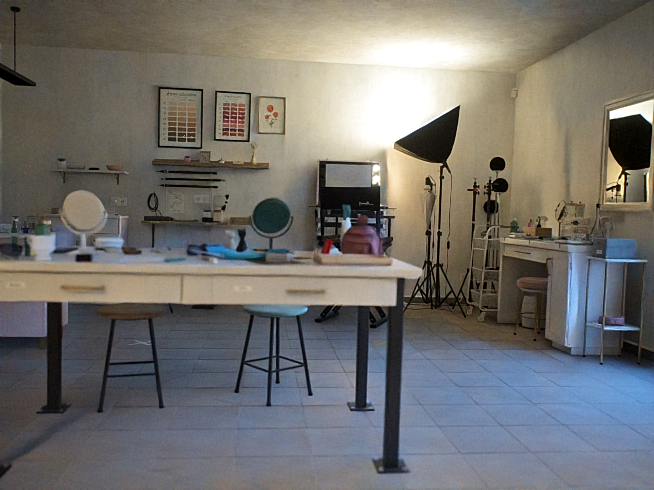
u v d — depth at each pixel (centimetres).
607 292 414.6
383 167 622.3
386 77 617.1
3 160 581.2
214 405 286.8
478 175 633.9
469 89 627.3
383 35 511.4
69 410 274.0
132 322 486.1
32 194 586.0
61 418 263.5
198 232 605.6
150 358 372.3
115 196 594.7
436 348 423.2
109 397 294.3
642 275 390.8
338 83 612.1
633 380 353.4
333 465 222.9
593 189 479.9
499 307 527.1
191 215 603.9
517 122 626.6
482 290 568.2
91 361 361.3
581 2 420.1
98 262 202.9
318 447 239.4
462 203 633.8
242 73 601.0
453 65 606.7
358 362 287.1
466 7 436.9
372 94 616.5
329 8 447.5
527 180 599.9
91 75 585.4
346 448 239.2
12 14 483.4
